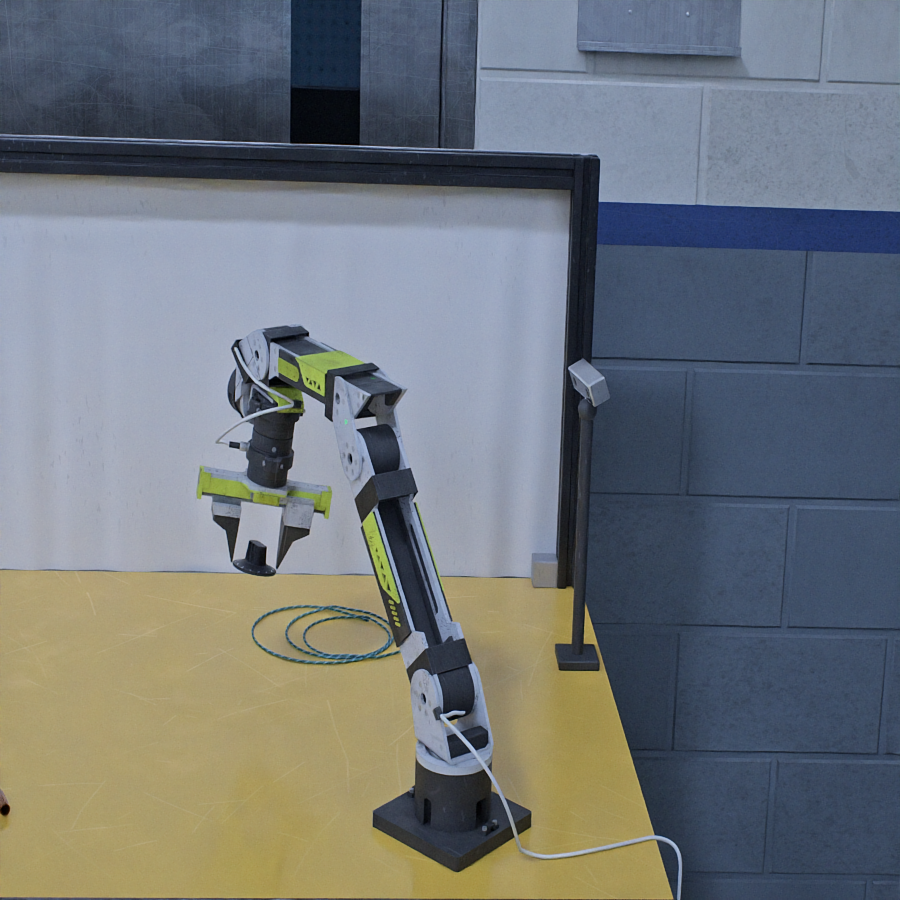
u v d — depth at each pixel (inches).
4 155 102.64
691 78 116.65
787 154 117.93
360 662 99.38
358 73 115.83
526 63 115.76
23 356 106.64
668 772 127.54
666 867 129.22
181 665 98.08
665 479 122.59
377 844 81.58
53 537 109.47
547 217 106.81
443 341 108.09
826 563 124.54
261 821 83.04
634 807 85.68
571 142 117.06
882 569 124.84
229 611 105.09
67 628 101.94
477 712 82.65
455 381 108.76
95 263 105.76
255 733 91.08
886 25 116.33
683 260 119.20
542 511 110.97
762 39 116.15
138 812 83.33
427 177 104.08
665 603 124.63
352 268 106.78
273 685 96.26
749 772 127.85
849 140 117.92
